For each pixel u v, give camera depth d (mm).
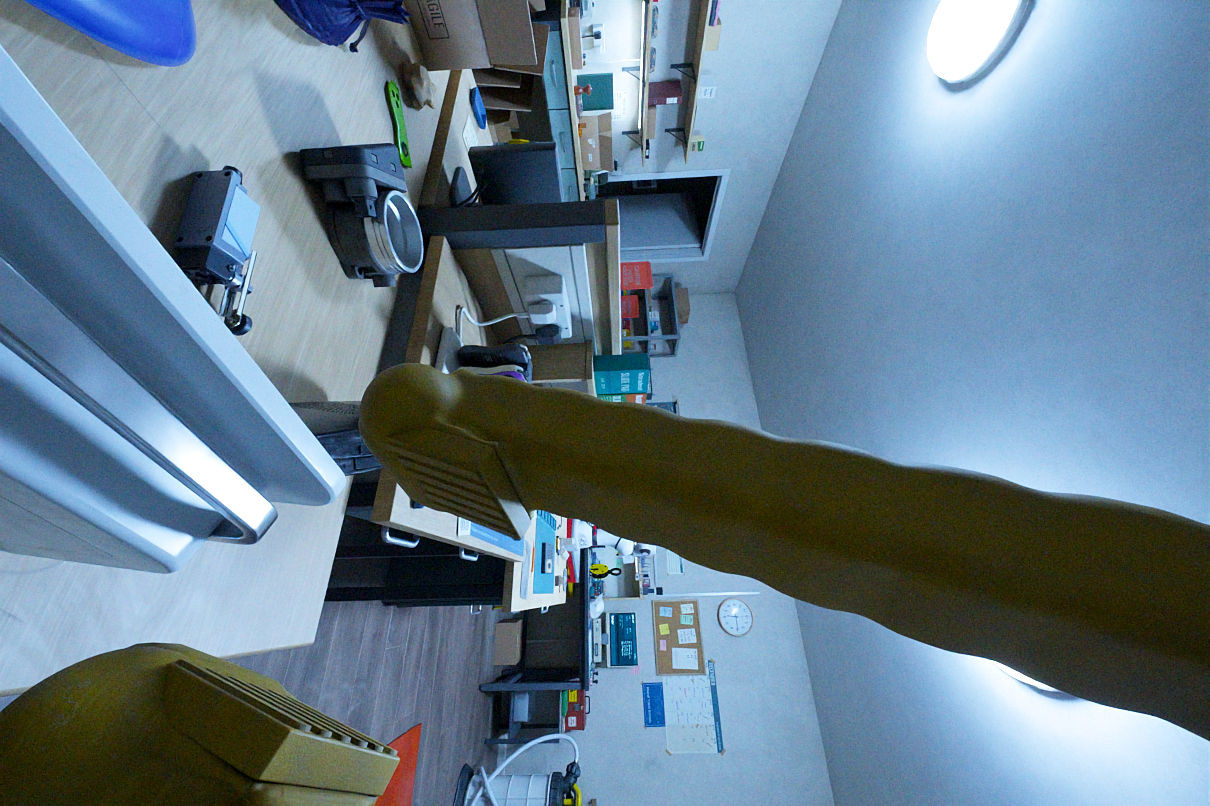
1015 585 58
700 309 4988
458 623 2588
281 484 207
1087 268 1304
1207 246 1040
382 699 1755
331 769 64
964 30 1569
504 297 825
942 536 64
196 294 141
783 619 3575
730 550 81
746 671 3429
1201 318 1055
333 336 447
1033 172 1458
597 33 2644
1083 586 57
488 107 2565
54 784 52
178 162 292
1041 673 66
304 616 392
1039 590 57
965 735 1845
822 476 74
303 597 391
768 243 3927
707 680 3413
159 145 280
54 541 169
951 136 1799
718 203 3888
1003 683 1649
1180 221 1087
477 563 1828
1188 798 1114
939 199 1877
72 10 220
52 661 218
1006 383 1588
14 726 54
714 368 4640
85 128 241
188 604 288
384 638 1787
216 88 323
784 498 73
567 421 95
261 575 347
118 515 153
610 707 3367
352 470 299
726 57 2836
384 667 1779
